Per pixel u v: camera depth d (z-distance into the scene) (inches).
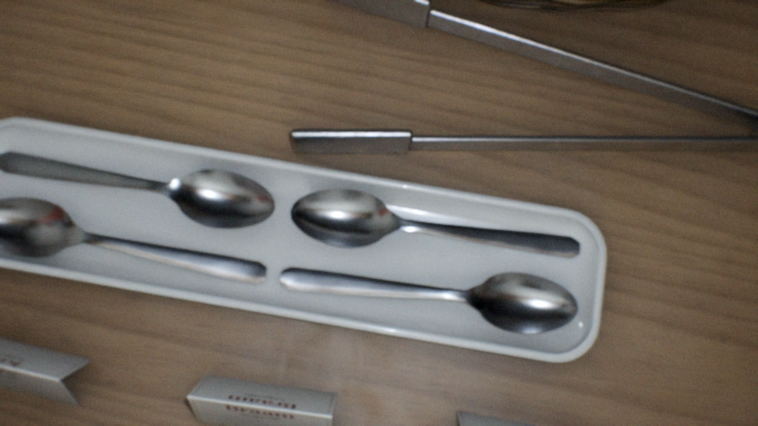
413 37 16.91
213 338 15.43
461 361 15.43
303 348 15.43
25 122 15.83
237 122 16.41
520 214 15.76
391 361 15.40
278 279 15.51
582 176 16.30
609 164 16.37
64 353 15.31
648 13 17.14
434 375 15.36
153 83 16.56
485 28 16.15
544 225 15.80
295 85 16.61
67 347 15.34
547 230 15.81
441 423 15.17
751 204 16.24
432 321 15.36
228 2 17.00
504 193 16.19
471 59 16.82
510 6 17.11
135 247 15.31
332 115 16.48
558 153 16.40
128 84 16.55
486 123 16.51
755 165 16.43
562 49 16.10
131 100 16.47
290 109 16.50
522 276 15.34
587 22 17.07
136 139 15.80
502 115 16.56
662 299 15.77
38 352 15.03
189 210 15.50
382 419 15.16
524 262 15.69
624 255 15.96
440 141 15.63
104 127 16.33
